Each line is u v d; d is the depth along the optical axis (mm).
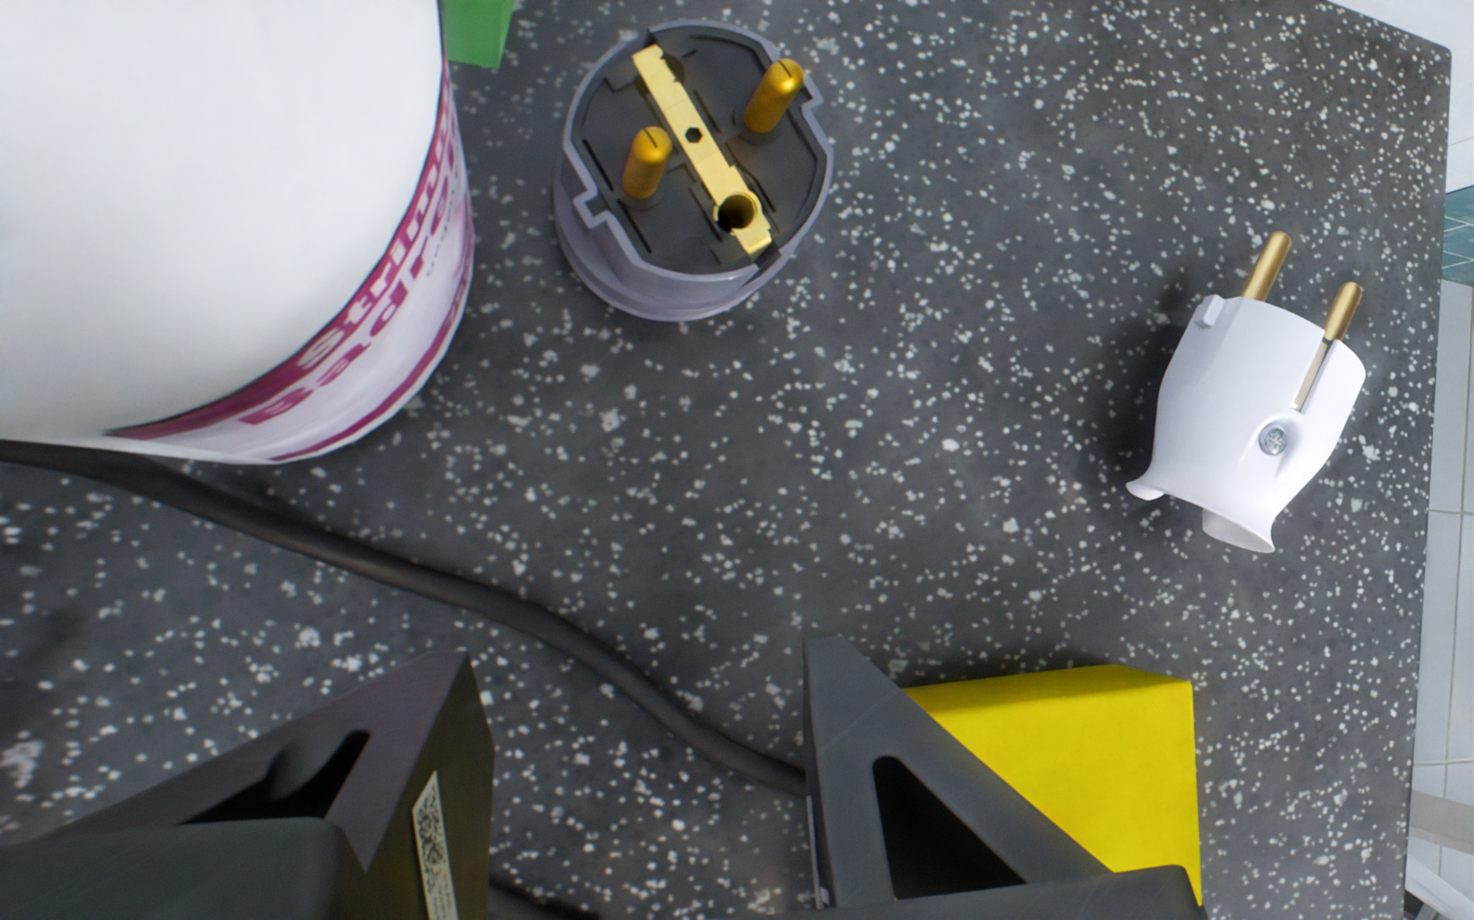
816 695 111
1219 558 276
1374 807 301
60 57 59
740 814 210
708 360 210
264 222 79
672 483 206
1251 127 285
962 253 241
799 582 219
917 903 71
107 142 64
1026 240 250
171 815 65
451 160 122
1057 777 214
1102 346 260
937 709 204
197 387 85
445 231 130
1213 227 278
